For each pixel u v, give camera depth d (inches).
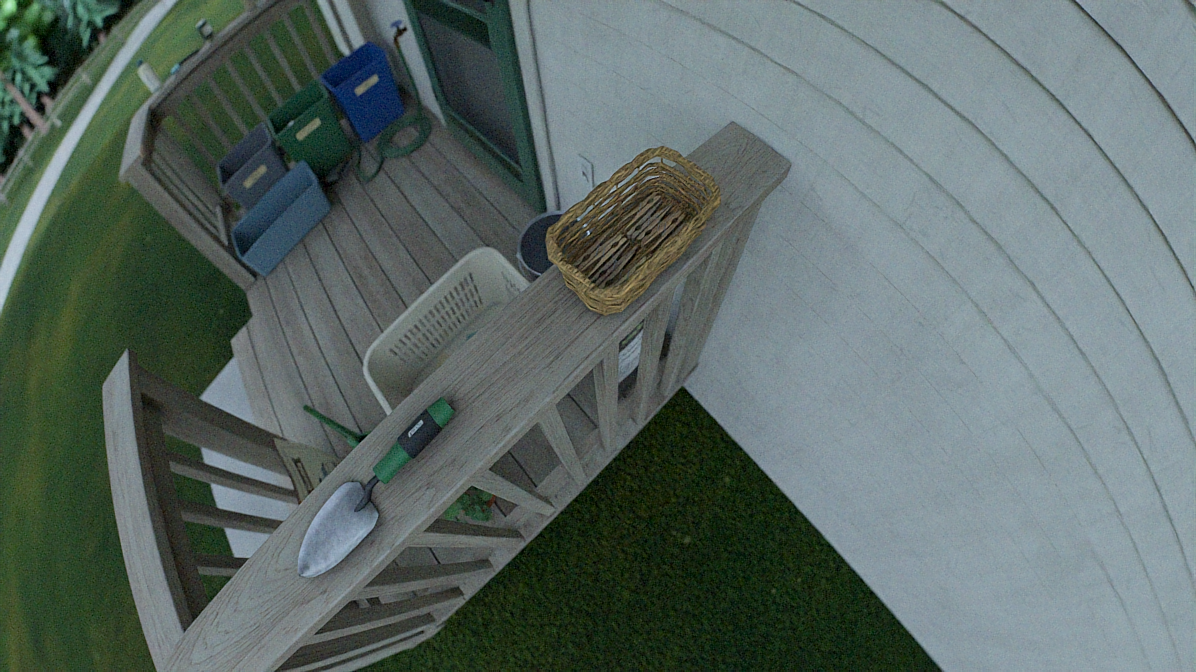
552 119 49.61
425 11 52.31
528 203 72.21
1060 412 16.72
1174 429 8.41
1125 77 6.03
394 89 80.61
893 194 21.54
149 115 45.83
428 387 21.37
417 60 72.67
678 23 26.35
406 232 72.71
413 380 61.21
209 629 16.07
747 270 39.13
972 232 18.14
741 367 51.91
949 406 26.05
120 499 18.96
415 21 57.47
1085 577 17.31
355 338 64.99
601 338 21.90
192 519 26.85
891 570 47.76
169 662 14.80
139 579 16.78
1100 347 12.68
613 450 52.32
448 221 72.89
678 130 34.38
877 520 44.31
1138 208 8.05
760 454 62.40
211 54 52.54
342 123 88.89
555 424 26.79
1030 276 15.60
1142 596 11.17
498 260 56.38
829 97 21.39
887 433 34.94
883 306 27.48
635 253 23.14
